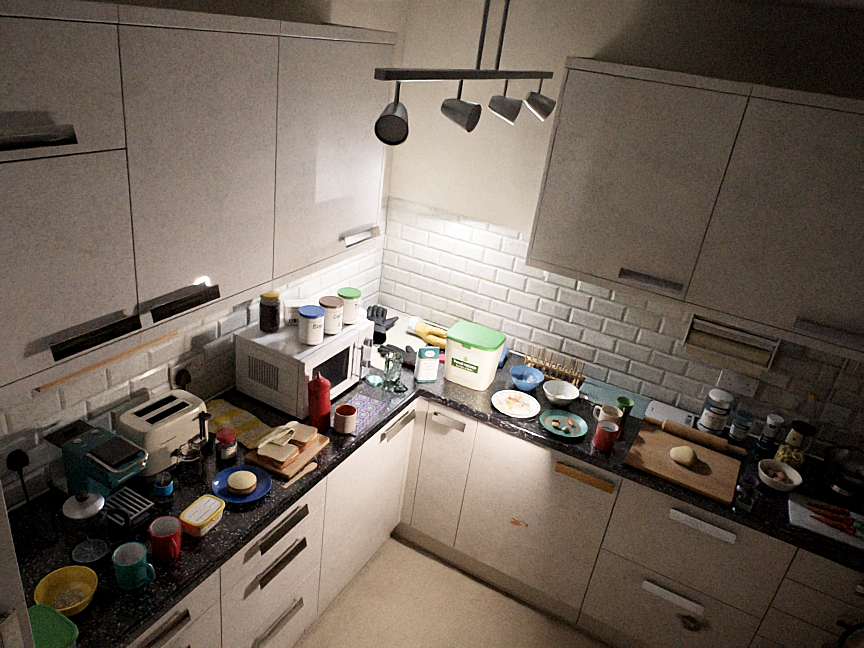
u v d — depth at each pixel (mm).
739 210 2120
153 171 1489
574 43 2498
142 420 1928
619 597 2541
